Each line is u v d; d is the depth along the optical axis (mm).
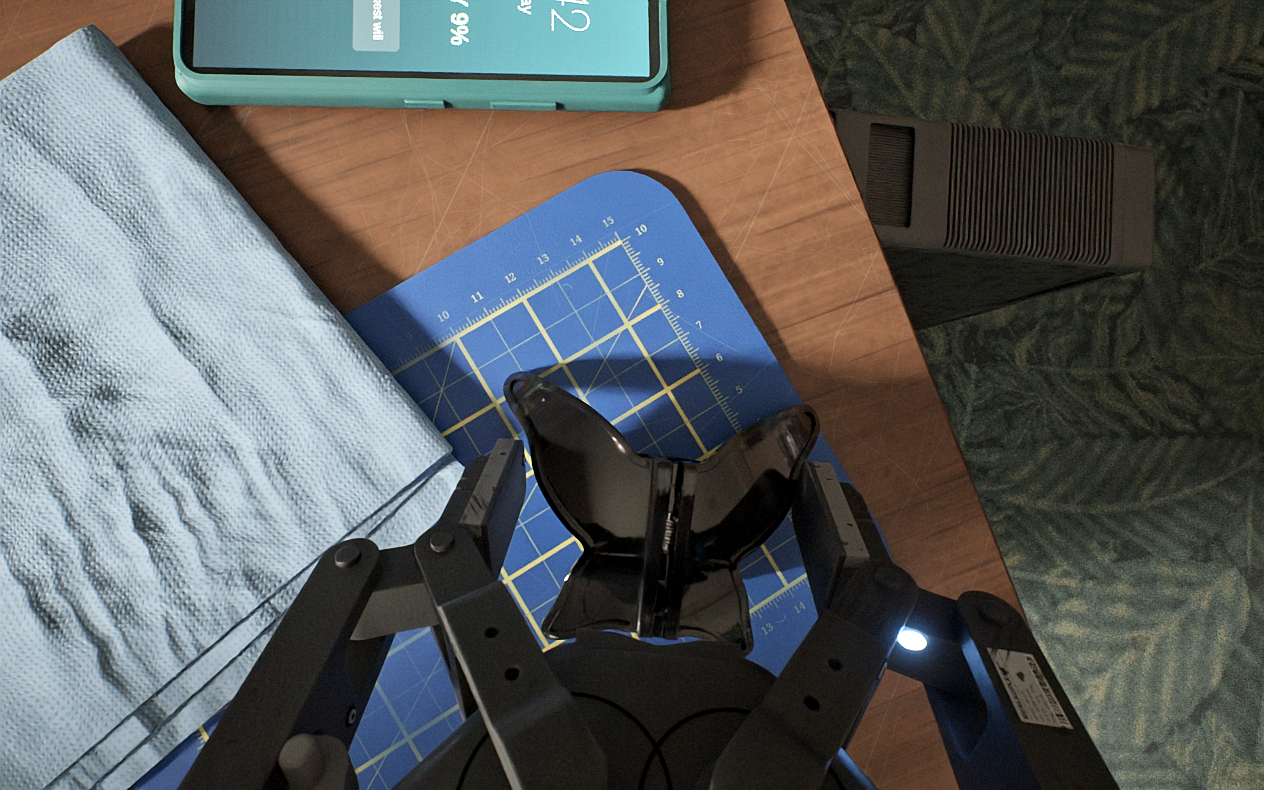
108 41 182
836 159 198
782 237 195
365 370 172
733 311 189
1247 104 1211
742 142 196
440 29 178
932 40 1179
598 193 189
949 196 639
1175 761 1105
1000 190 640
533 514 181
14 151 174
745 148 196
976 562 191
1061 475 1131
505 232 187
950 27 1183
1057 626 1110
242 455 173
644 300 188
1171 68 1206
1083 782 84
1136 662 1114
